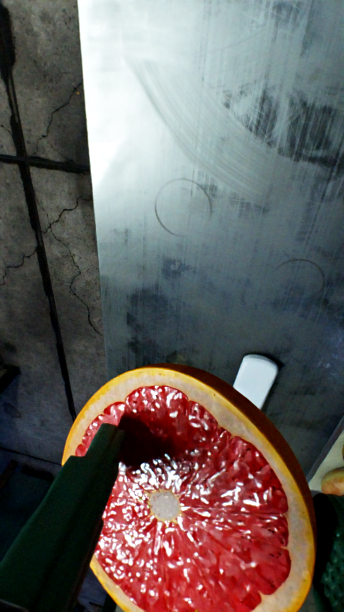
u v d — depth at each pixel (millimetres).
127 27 246
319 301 340
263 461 109
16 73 1121
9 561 67
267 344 389
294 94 246
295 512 104
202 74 252
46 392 2234
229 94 255
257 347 395
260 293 351
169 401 126
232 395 120
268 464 108
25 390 2282
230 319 380
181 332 410
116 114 283
